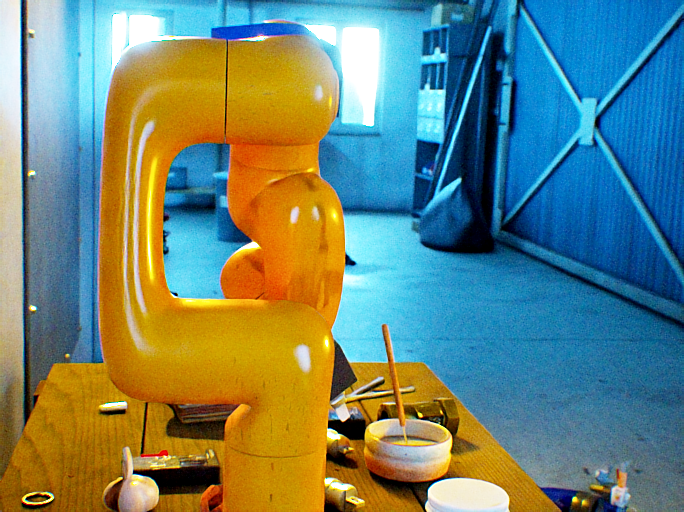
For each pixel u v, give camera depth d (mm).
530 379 4017
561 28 6968
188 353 701
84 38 2659
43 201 1818
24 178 1626
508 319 5147
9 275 1501
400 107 9923
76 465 1146
